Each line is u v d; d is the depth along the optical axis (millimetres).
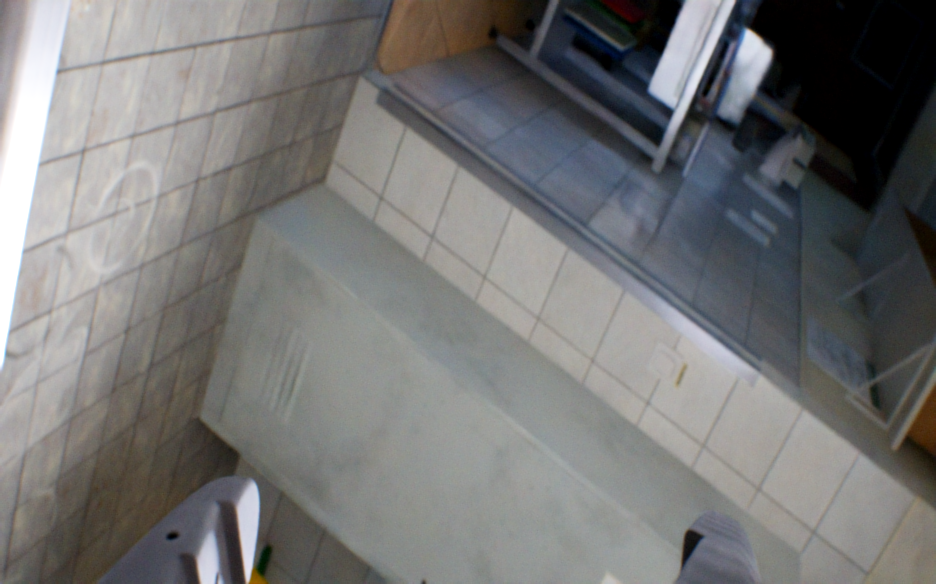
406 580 2741
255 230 2648
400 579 2748
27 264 1733
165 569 100
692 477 2761
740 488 2762
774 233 4148
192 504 111
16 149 258
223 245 2520
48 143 1641
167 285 2316
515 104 3597
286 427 2766
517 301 2875
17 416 1916
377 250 2848
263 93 2352
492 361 2689
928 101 5638
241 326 2741
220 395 2826
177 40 1890
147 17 1759
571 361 2858
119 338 2198
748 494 2758
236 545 114
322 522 2800
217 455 3172
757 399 2684
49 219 1741
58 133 1656
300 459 2775
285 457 2793
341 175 2986
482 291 2908
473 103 3338
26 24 241
